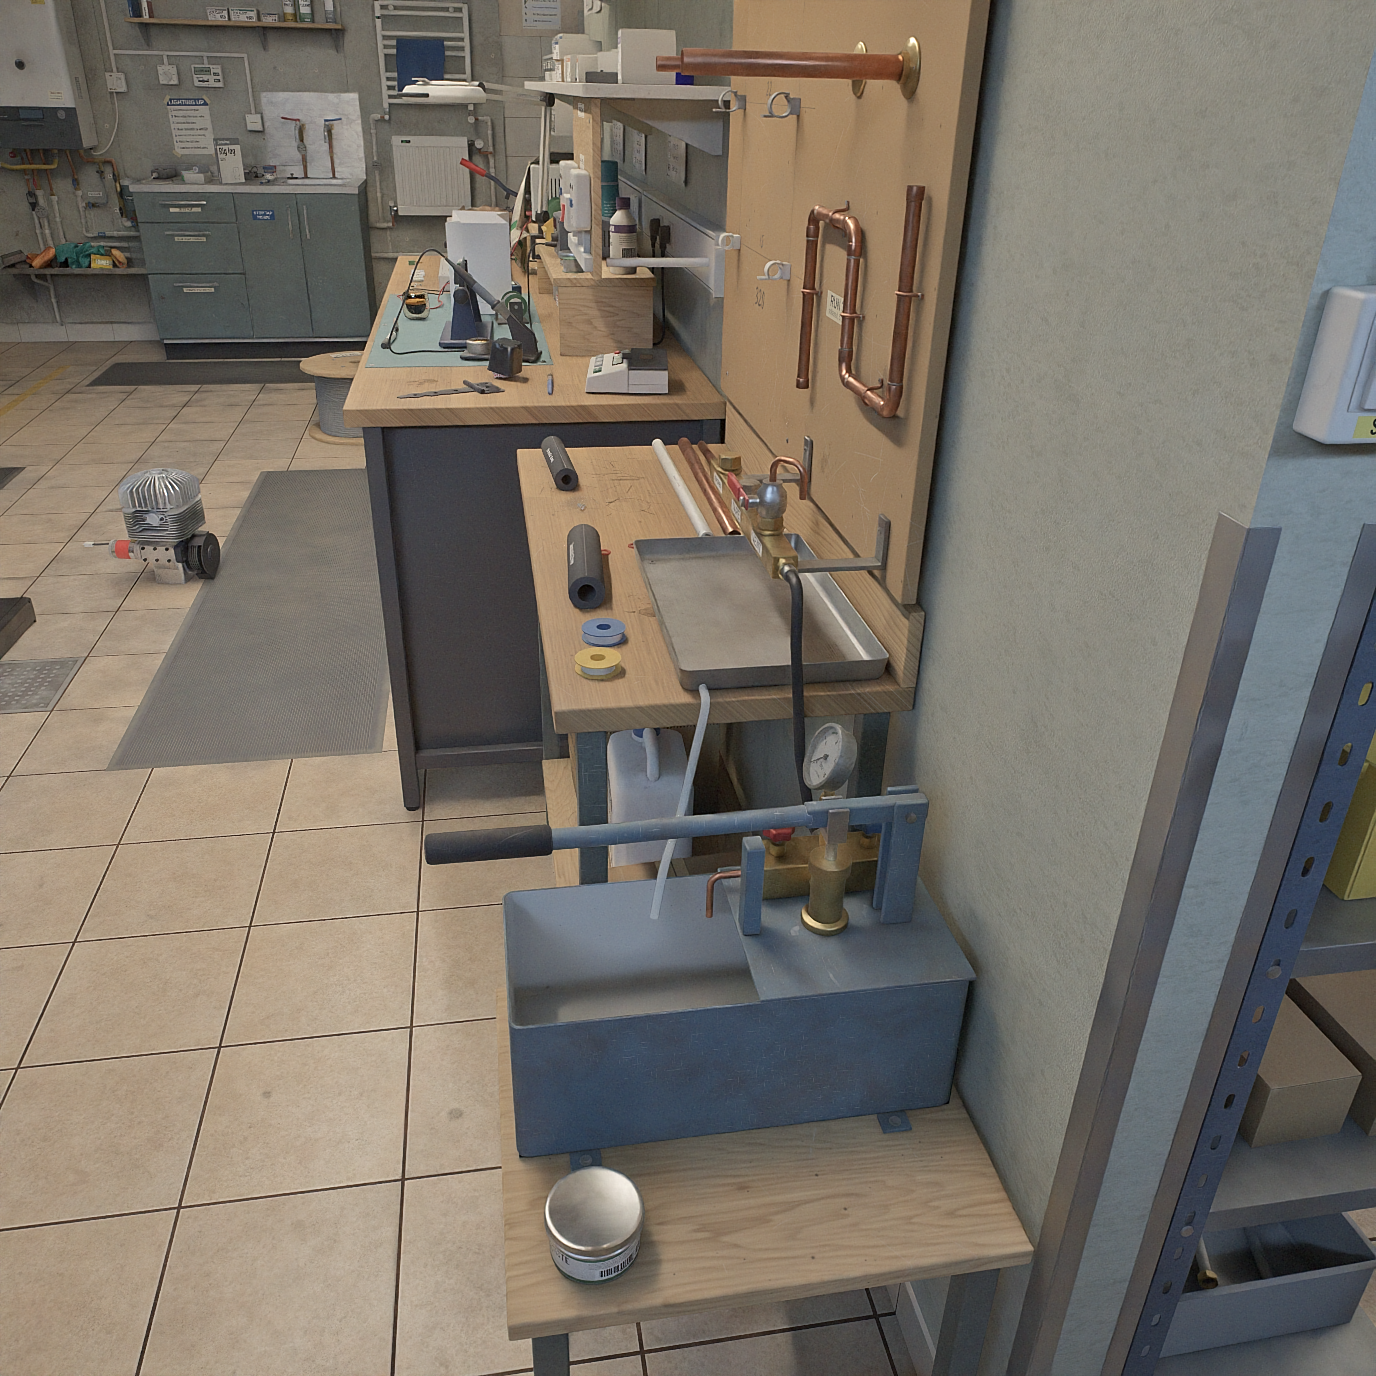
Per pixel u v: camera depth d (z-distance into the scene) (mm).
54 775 2531
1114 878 877
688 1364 1397
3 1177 1611
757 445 1850
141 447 4755
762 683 1244
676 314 2659
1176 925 844
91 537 3826
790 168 1521
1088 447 877
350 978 1982
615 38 3423
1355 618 740
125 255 6357
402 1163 1647
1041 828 992
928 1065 1138
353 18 6071
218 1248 1521
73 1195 1588
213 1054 1821
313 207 5930
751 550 1597
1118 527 842
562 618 1401
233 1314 1440
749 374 1824
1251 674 749
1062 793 951
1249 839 817
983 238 1036
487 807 2457
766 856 1187
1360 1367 1278
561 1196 1011
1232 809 801
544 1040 1037
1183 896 831
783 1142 1129
